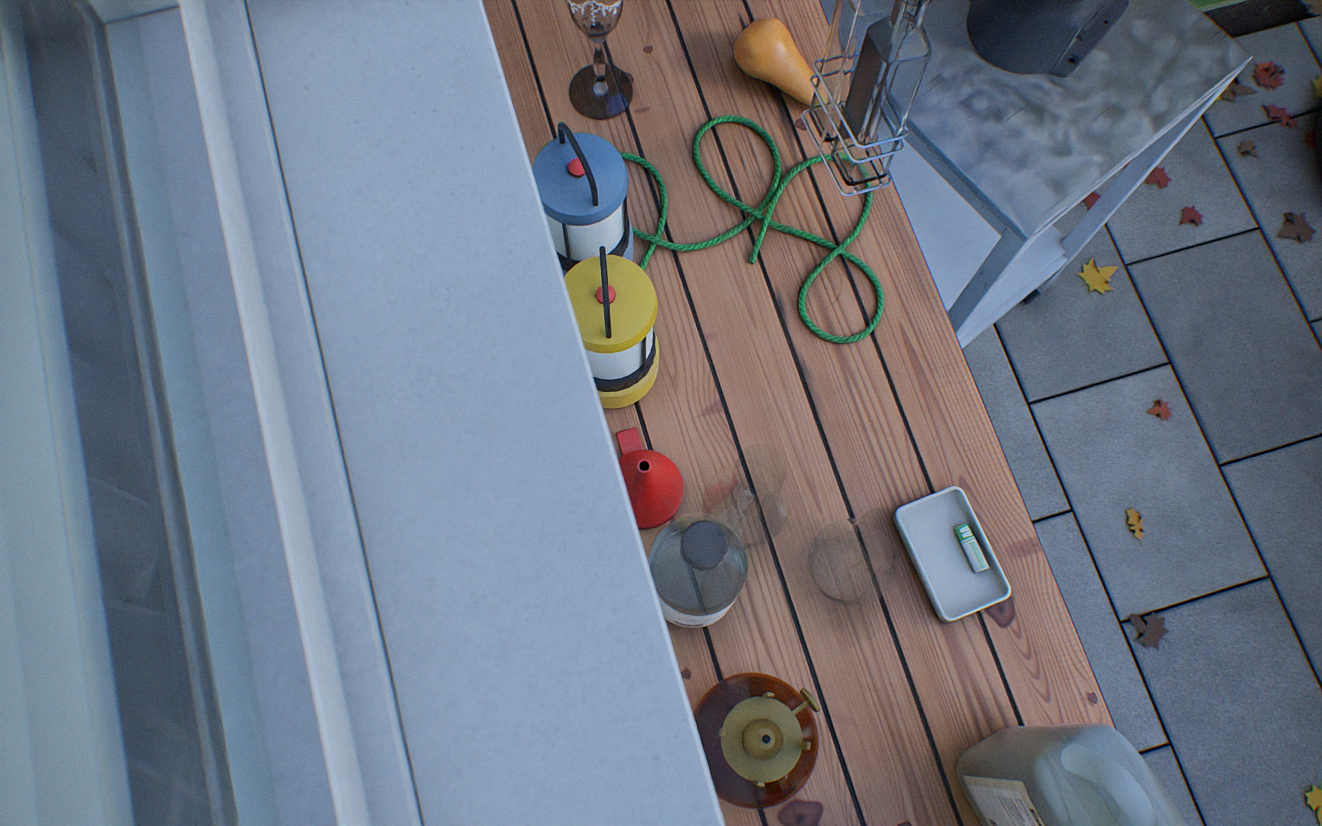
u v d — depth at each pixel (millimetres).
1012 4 1283
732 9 1243
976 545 1038
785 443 1085
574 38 1229
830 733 1003
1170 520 1984
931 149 1345
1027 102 1352
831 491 1070
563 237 1020
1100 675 1899
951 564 1045
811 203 1167
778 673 1016
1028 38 1315
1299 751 1863
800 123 1198
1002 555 1052
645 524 1044
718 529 798
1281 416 2047
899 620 1032
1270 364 2079
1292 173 2207
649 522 1043
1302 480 2009
